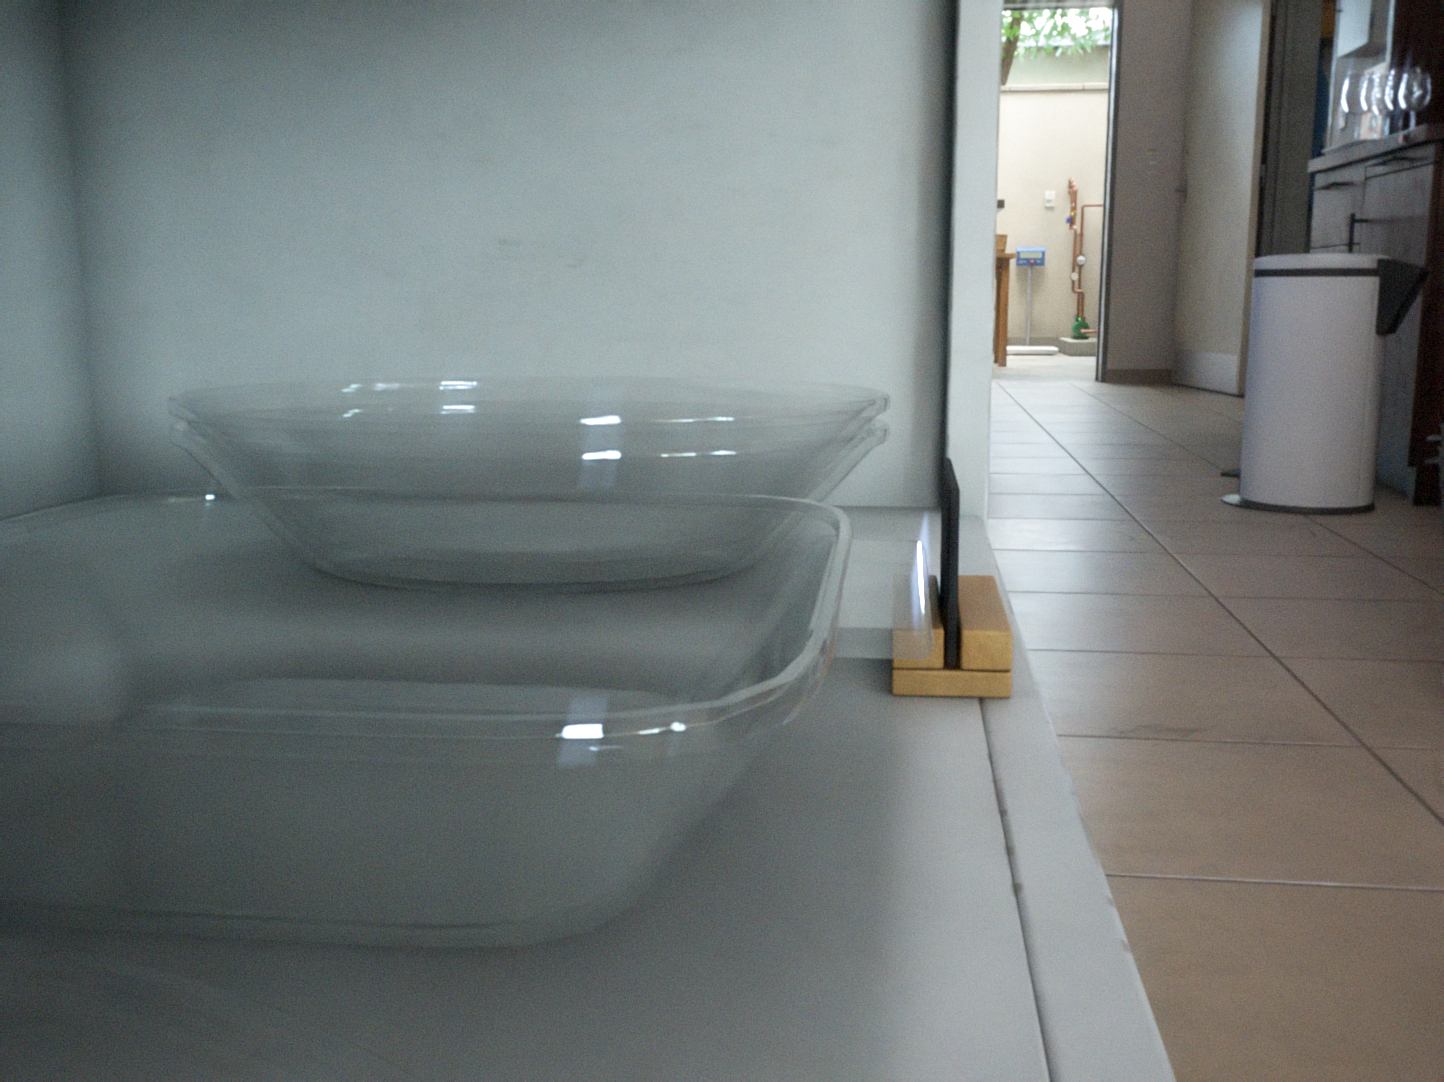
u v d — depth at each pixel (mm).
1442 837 1334
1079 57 14958
